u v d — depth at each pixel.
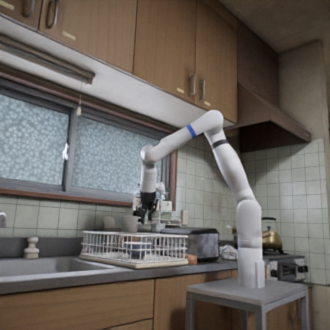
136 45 1.466
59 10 1.198
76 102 1.673
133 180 1.929
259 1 2.029
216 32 1.974
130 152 1.937
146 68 1.496
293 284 1.286
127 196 1.867
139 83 1.510
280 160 2.440
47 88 1.517
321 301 2.077
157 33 1.580
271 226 2.401
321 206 2.172
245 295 1.026
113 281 1.010
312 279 2.133
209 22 1.930
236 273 1.516
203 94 1.742
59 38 1.185
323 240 2.126
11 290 0.793
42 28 1.140
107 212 1.681
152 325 1.115
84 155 1.706
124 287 1.048
